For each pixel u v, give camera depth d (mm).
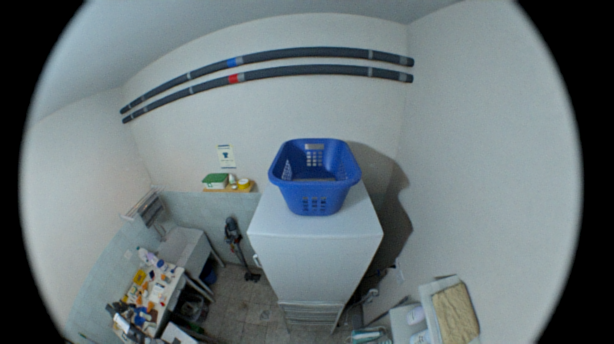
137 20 209
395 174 1134
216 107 1013
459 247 450
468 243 402
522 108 130
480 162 362
